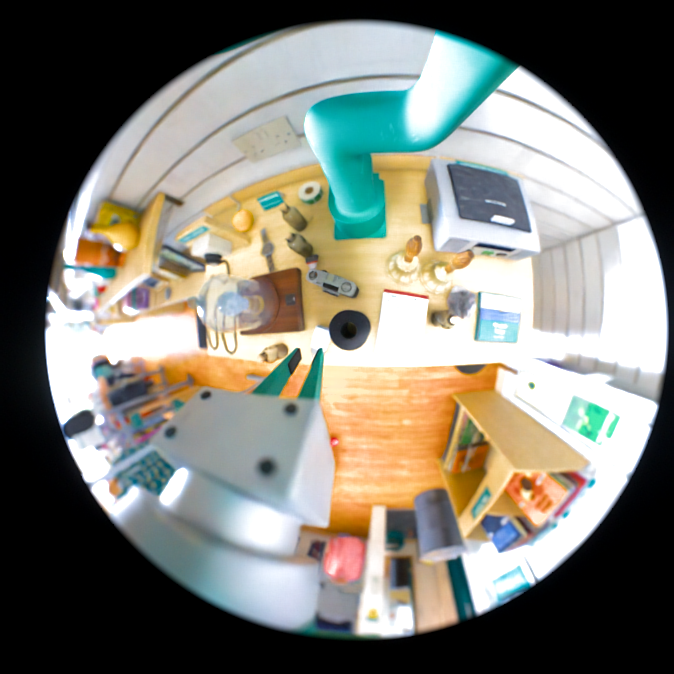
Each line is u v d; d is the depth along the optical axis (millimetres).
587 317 372
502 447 546
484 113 119
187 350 1616
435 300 361
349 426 1374
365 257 372
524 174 224
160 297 673
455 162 227
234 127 151
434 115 66
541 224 401
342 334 330
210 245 300
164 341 1725
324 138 117
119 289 289
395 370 1261
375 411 1323
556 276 541
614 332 234
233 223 357
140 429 925
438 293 355
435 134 88
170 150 125
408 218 346
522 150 160
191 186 258
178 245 540
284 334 422
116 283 297
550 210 303
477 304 346
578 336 426
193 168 205
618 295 206
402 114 86
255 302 363
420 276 357
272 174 319
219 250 332
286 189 375
